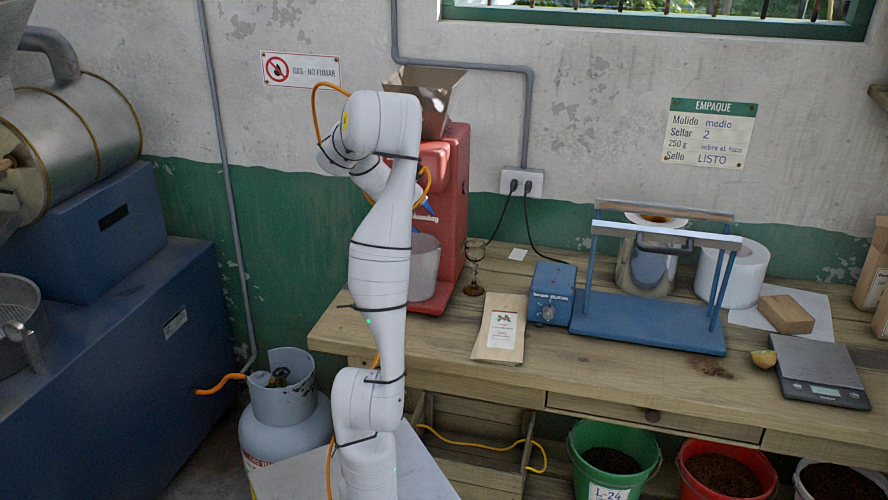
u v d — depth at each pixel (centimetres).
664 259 163.3
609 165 177.4
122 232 190.2
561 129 176.2
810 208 169.4
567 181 182.4
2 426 143.0
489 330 153.8
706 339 149.6
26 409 148.8
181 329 202.7
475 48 172.0
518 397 155.2
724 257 161.2
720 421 144.1
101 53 200.9
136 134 192.2
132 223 193.8
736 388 138.5
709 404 134.6
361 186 132.6
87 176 177.4
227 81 194.5
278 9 180.5
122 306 181.3
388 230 96.1
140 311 182.8
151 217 201.8
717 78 160.7
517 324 156.0
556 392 151.7
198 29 189.2
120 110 186.8
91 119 177.2
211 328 219.1
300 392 192.2
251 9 182.4
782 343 148.8
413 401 212.9
